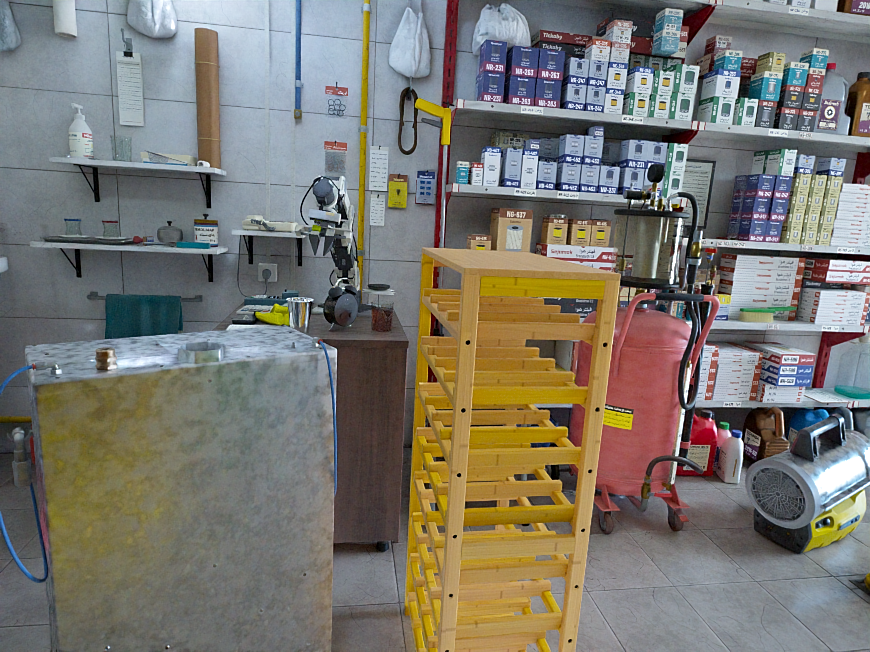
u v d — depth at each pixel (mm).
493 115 2357
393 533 1786
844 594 1740
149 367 845
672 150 2306
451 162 2397
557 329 979
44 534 903
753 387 2615
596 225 2378
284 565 1042
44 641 1380
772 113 2349
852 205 2491
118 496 840
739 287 2581
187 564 926
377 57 2264
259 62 2199
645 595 1682
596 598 1655
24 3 2036
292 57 2207
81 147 2077
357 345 1637
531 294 923
